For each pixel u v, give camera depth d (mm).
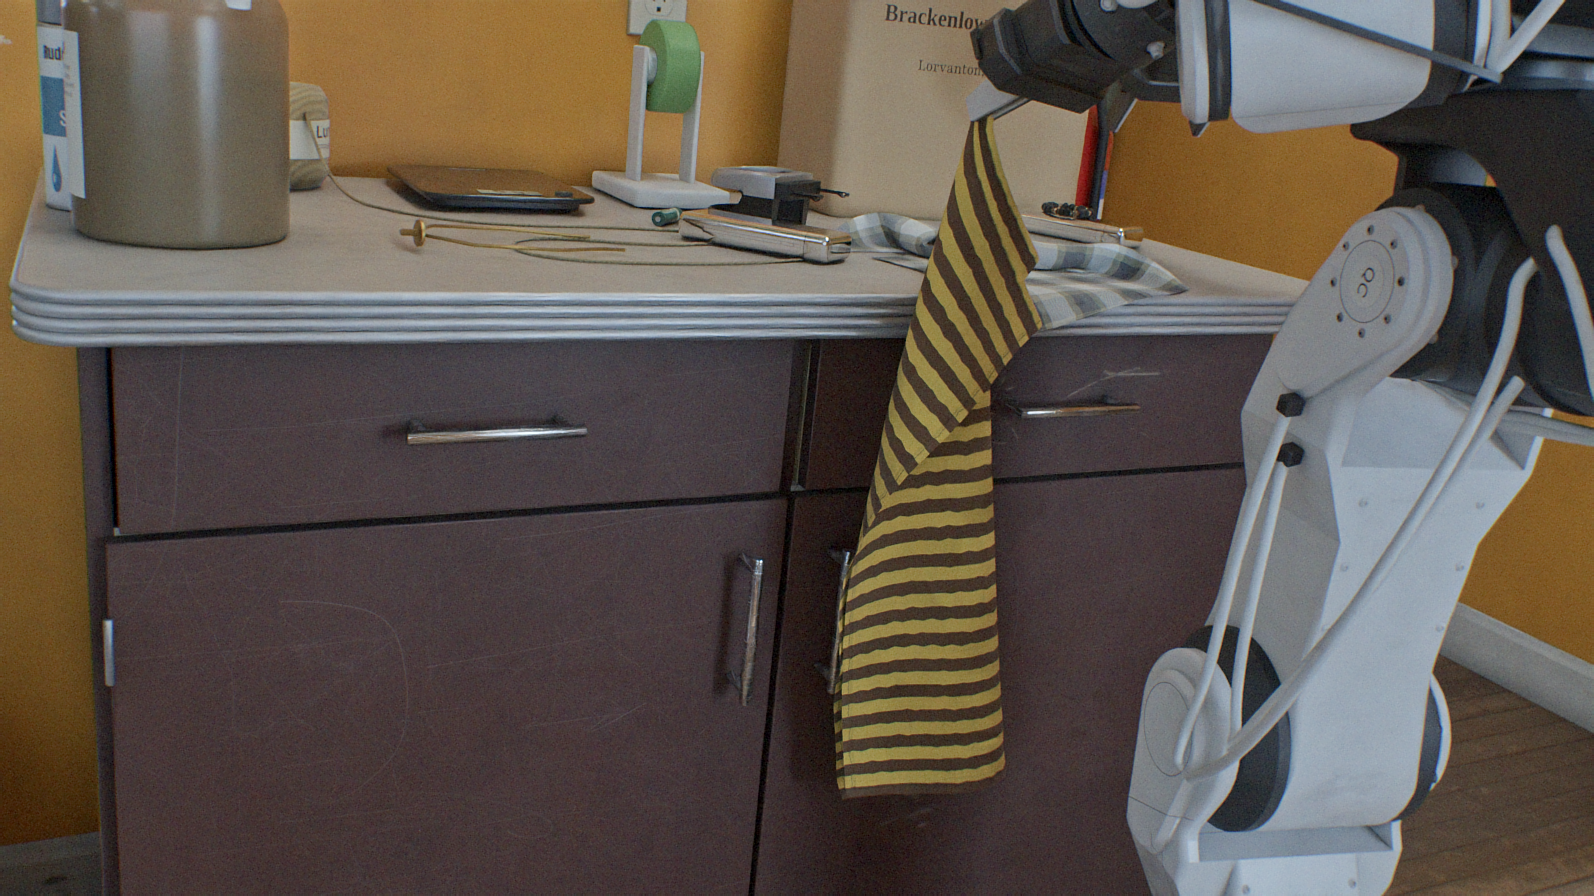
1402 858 1988
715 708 1205
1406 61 612
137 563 957
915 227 1288
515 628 1098
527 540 1080
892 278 1164
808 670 1236
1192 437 1358
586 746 1159
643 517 1119
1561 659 2500
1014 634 1331
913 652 1170
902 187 1543
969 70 1533
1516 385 735
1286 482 902
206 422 950
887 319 1094
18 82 1320
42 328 841
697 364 1100
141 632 972
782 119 1614
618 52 1563
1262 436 909
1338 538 863
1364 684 912
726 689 1204
